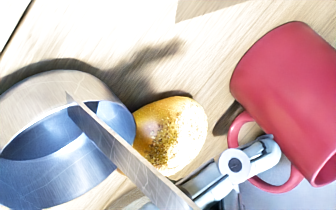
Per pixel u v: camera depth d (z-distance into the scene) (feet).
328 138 0.984
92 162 0.950
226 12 0.976
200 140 1.075
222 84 1.184
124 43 0.873
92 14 0.779
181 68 1.033
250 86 1.125
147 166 0.538
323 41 1.122
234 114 1.345
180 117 1.022
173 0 0.862
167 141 1.010
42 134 0.905
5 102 0.742
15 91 0.748
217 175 0.712
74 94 0.701
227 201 0.748
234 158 0.722
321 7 1.178
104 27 0.816
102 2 0.773
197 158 1.423
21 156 0.911
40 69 0.804
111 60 0.888
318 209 1.510
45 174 0.936
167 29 0.912
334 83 1.020
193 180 0.712
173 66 1.011
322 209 1.502
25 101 0.729
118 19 0.820
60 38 0.779
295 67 1.060
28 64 0.781
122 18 0.824
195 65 1.054
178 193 0.494
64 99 0.727
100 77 0.905
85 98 0.739
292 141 1.053
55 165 0.952
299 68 1.056
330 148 0.980
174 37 0.941
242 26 1.045
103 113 0.939
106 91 0.797
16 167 0.907
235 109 1.325
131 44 0.886
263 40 1.114
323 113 1.000
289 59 1.072
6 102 0.741
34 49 0.765
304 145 1.026
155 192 0.538
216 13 0.960
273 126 1.094
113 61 0.893
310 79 1.036
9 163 0.896
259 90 1.104
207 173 0.716
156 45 0.929
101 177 0.932
